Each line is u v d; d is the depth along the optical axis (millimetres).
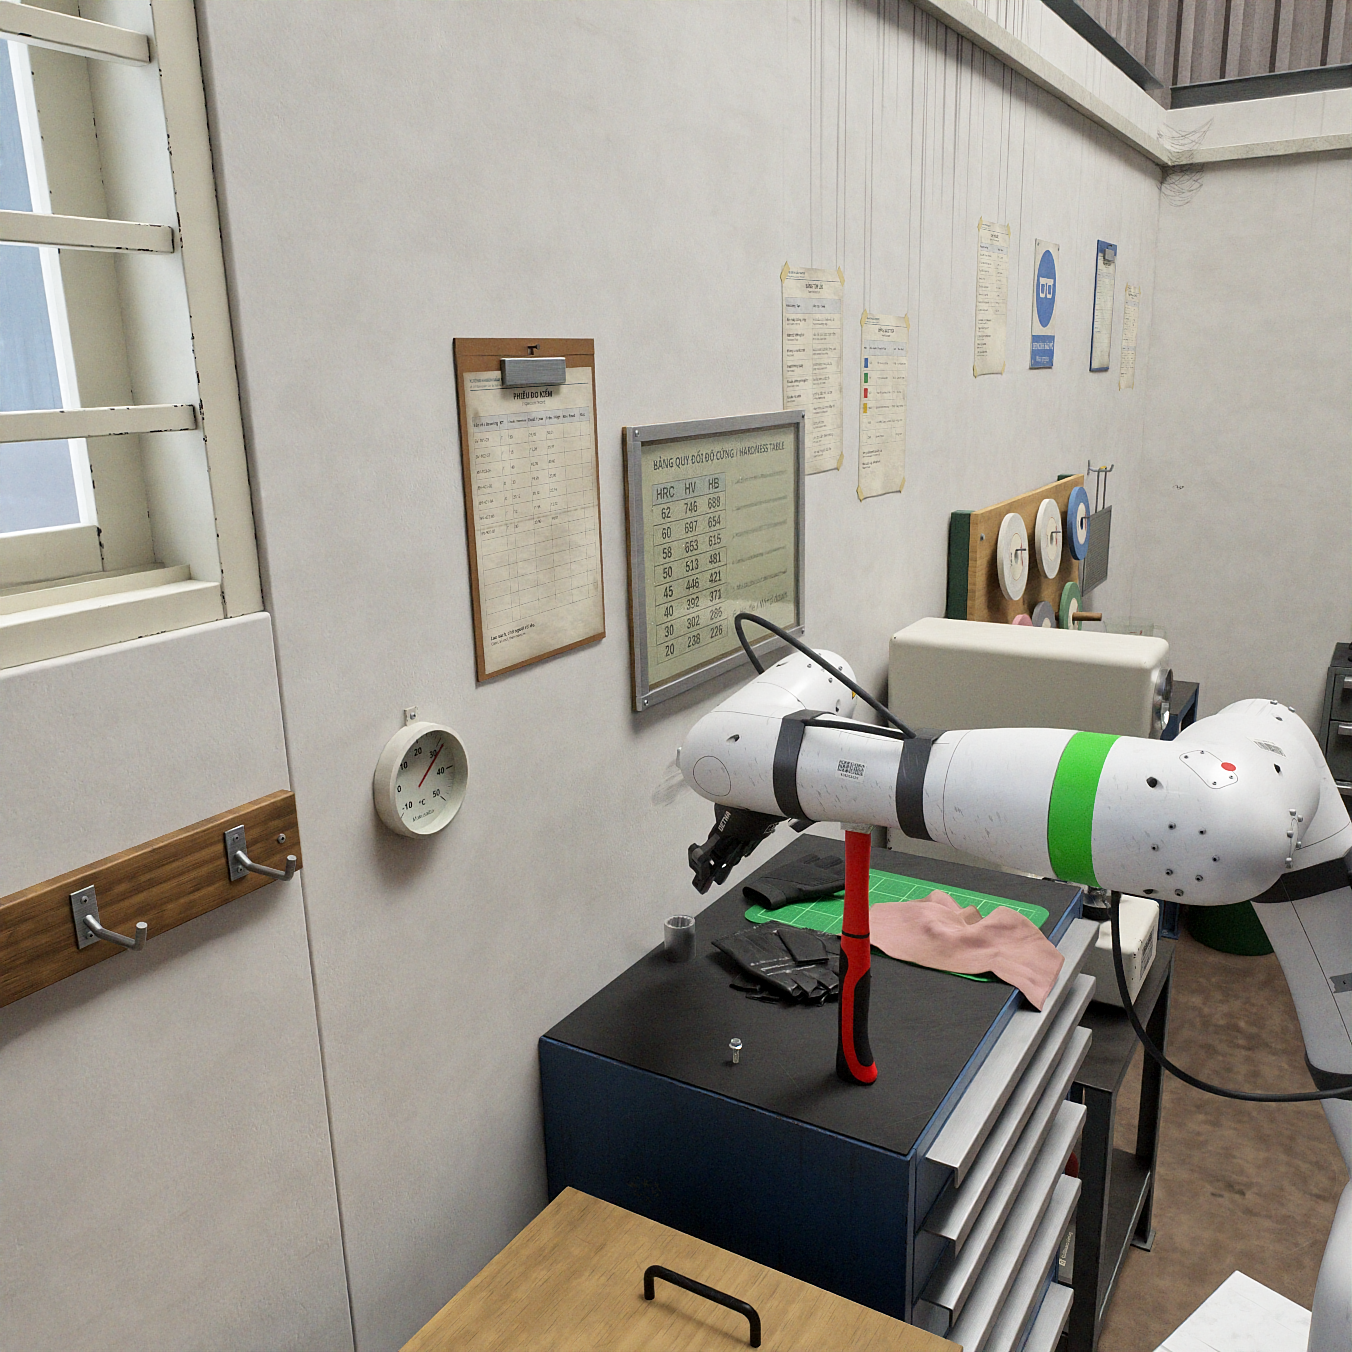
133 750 886
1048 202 2736
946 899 1642
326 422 1007
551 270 1239
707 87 1454
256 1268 1046
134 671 880
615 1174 1355
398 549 1096
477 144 1125
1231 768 889
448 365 1125
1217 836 865
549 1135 1397
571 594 1325
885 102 1905
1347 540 3726
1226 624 3964
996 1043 1381
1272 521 3822
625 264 1350
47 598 864
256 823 972
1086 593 3333
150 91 861
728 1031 1366
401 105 1039
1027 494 2644
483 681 1220
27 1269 860
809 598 1870
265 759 992
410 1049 1187
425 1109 1217
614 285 1336
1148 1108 2373
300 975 1052
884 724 2212
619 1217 1205
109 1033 896
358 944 1109
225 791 961
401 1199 1201
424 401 1103
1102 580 3492
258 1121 1030
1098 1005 2060
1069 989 1536
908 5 1940
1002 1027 1397
